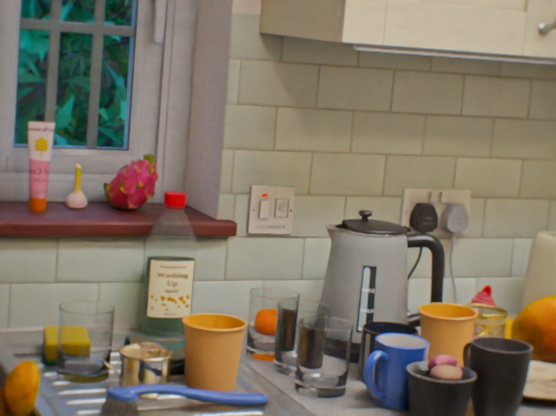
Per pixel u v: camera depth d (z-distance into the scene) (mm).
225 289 2244
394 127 2329
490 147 2422
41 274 2102
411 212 2360
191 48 2324
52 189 2262
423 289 2414
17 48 2216
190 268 2127
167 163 2343
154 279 2111
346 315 2076
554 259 2303
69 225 2079
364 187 2324
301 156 2261
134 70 2312
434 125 2363
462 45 1987
